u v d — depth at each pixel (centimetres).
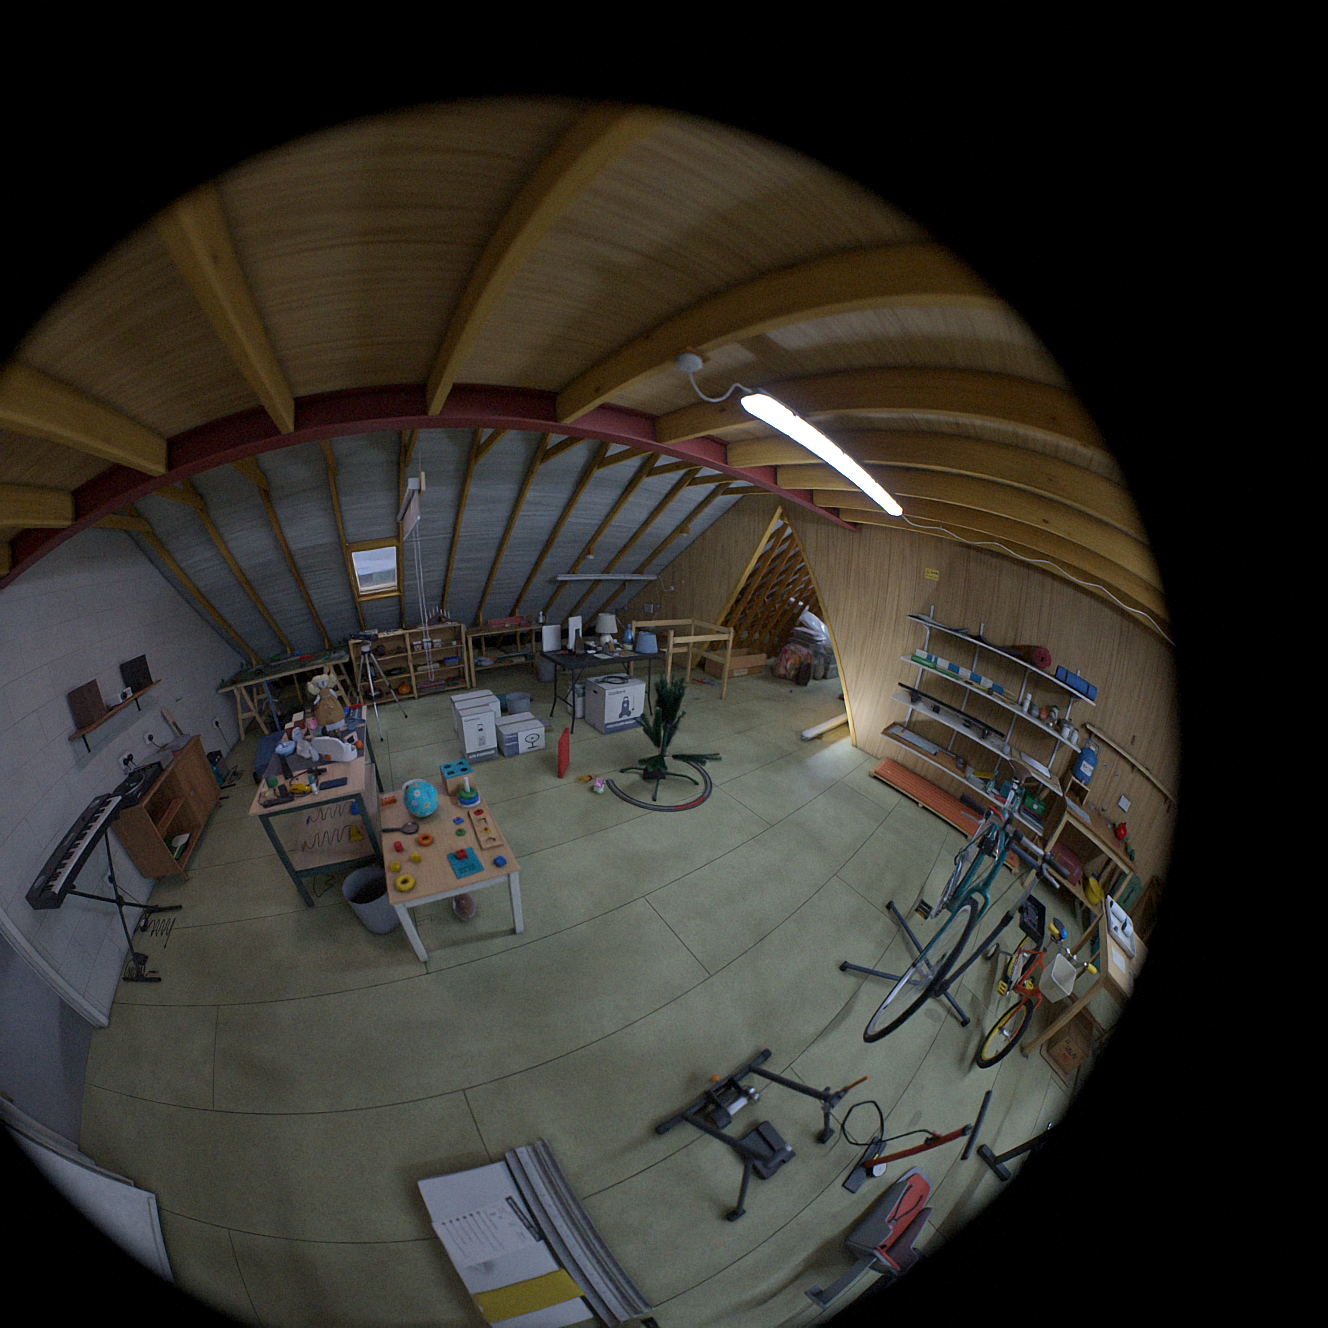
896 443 71.8
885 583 236.2
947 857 155.3
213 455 80.6
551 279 43.8
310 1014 122.5
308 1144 66.5
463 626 465.6
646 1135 79.0
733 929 159.9
